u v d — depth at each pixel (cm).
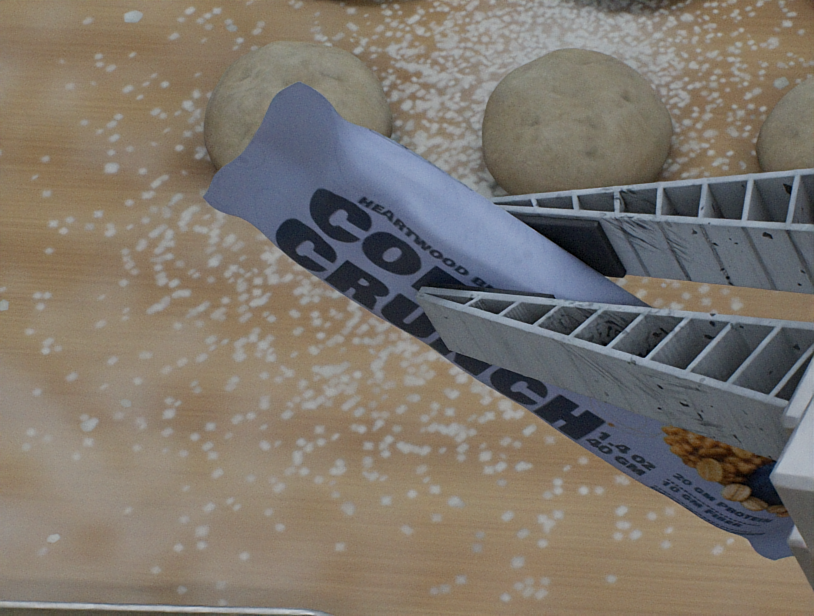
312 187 49.1
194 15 92.1
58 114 89.5
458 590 76.2
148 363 82.4
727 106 87.5
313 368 81.7
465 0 91.6
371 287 50.6
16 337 83.4
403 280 50.0
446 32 90.6
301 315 83.2
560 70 84.7
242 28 91.5
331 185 48.4
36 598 77.1
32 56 91.4
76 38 91.8
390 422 80.3
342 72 86.0
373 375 81.4
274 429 80.4
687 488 52.2
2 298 84.5
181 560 77.6
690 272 48.3
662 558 76.4
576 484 78.3
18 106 89.9
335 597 76.4
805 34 89.3
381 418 80.4
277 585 76.8
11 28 92.3
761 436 43.8
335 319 83.0
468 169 86.5
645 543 76.8
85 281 84.7
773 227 45.8
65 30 92.1
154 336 83.1
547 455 79.0
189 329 83.1
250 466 79.6
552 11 90.8
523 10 91.0
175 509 78.8
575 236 48.9
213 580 77.1
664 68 88.8
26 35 92.0
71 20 92.4
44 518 78.9
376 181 47.9
